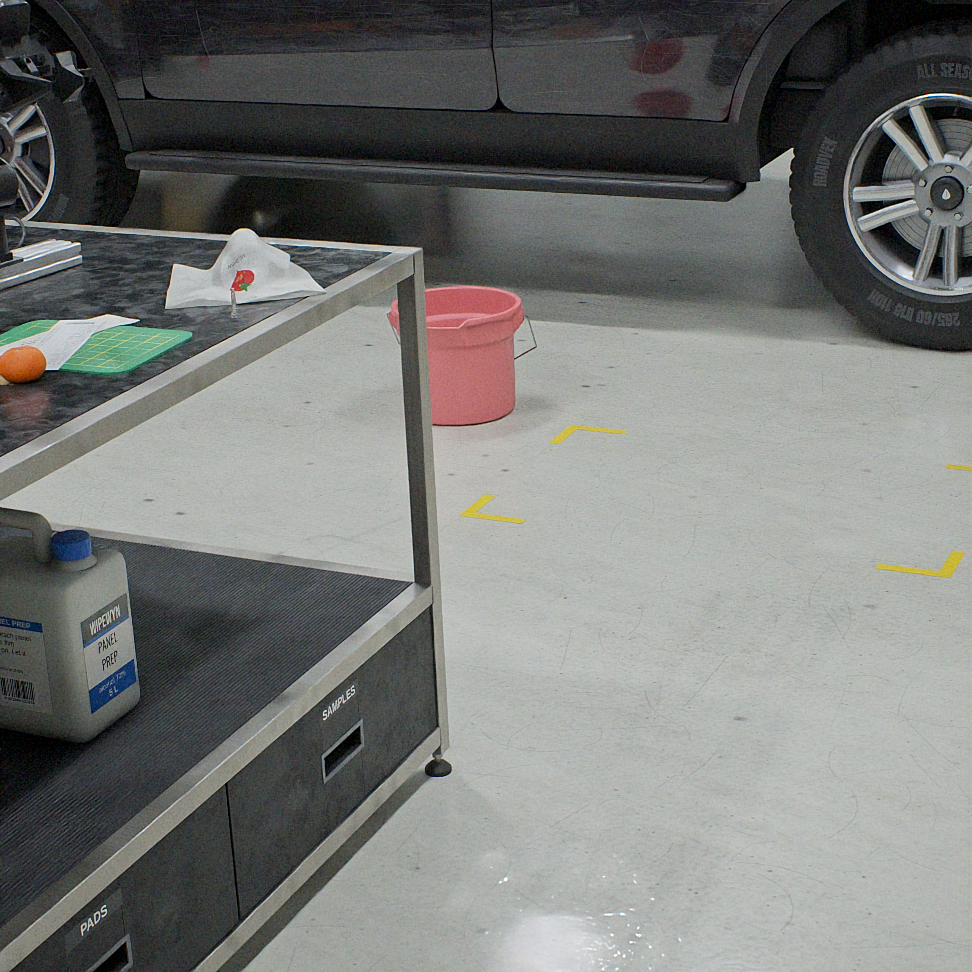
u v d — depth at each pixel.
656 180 5.169
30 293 2.712
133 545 3.206
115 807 2.415
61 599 2.492
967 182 4.913
